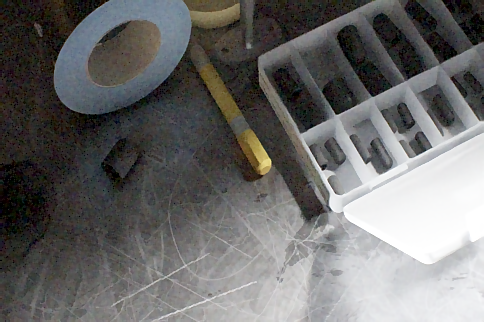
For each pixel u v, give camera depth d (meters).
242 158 1.044
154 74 1.062
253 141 1.033
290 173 1.035
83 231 1.008
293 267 0.987
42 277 0.986
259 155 1.023
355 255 0.992
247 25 1.078
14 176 1.037
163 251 0.997
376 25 1.099
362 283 0.978
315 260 0.990
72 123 1.067
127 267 0.989
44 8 0.984
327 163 1.025
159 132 1.060
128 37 1.066
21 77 1.095
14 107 1.077
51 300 0.975
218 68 1.097
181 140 1.055
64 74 0.992
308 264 0.988
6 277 0.986
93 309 0.970
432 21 1.099
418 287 0.975
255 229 1.007
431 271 0.983
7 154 1.050
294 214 1.014
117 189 1.030
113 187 1.031
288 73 1.071
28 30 1.124
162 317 0.965
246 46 1.101
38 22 0.993
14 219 1.014
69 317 0.966
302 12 1.130
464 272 0.982
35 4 2.309
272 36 1.109
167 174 1.037
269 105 1.074
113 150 1.022
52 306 0.972
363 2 1.135
